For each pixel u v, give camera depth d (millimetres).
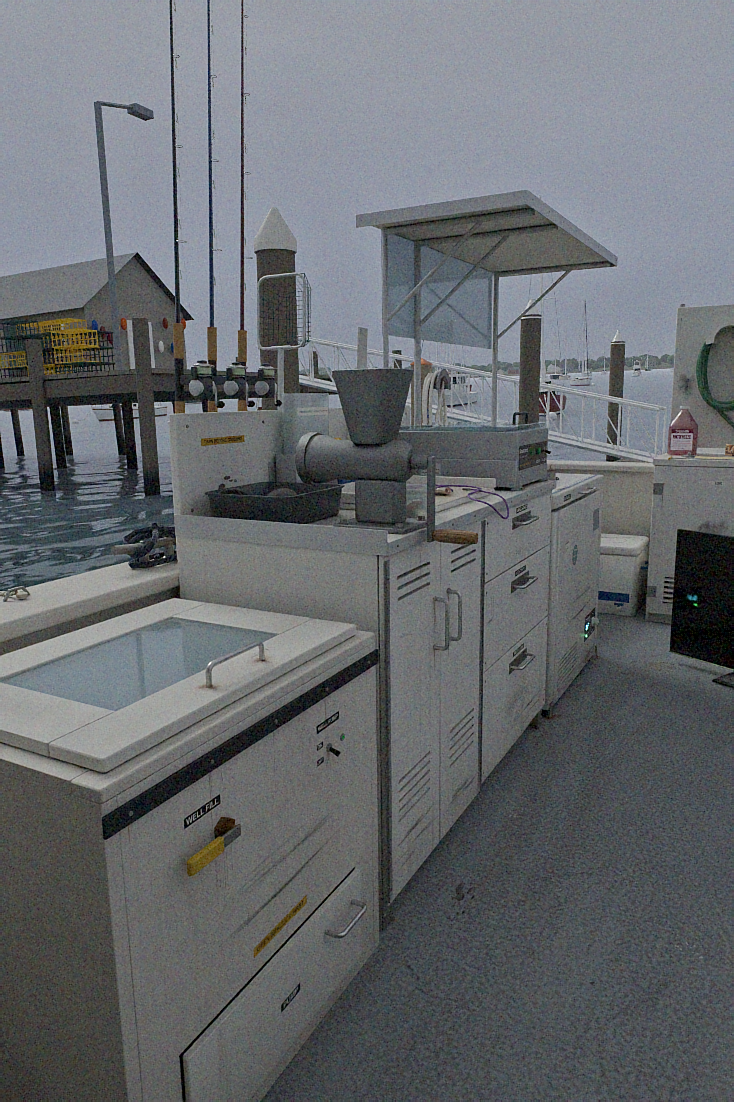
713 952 1659
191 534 1804
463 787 2101
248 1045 1252
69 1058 1084
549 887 1886
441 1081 1357
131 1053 1032
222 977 1198
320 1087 1349
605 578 4194
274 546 1696
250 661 1335
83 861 986
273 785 1280
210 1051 1163
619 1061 1392
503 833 2122
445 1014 1504
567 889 1878
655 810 2226
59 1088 1110
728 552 3159
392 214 2357
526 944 1692
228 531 1748
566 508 2840
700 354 3991
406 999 1543
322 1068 1387
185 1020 1127
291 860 1349
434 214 2293
